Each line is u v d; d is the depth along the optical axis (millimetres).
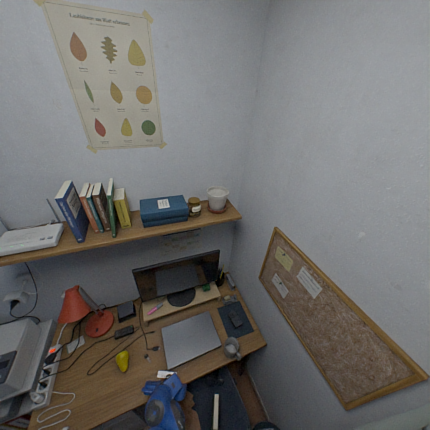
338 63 509
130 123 751
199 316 1229
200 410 1060
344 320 616
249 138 975
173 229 868
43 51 565
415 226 418
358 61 465
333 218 603
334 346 673
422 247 413
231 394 1123
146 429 1313
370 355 554
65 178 777
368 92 457
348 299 589
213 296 1290
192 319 1210
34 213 809
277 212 864
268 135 831
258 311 1221
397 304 476
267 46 744
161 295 1149
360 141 492
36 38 547
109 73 645
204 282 1234
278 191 832
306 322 790
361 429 475
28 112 627
